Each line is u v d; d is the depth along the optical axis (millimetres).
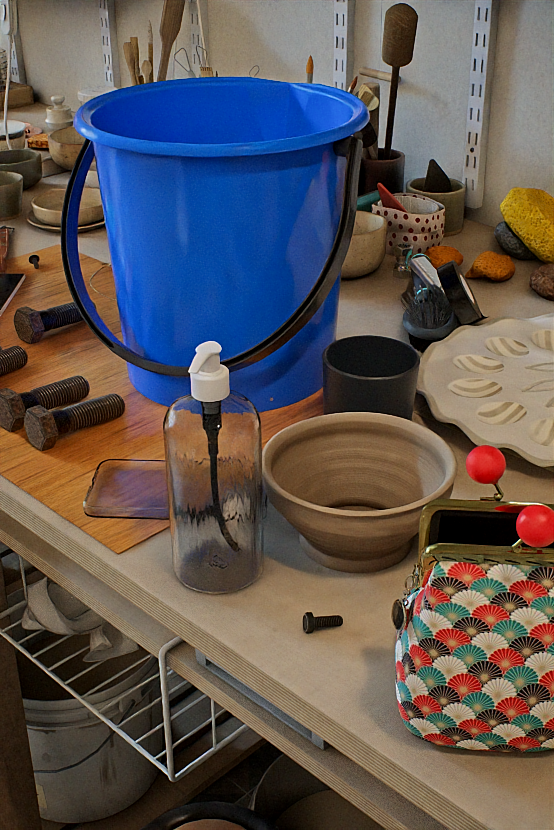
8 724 1271
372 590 802
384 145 1597
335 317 1067
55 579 1040
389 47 1301
